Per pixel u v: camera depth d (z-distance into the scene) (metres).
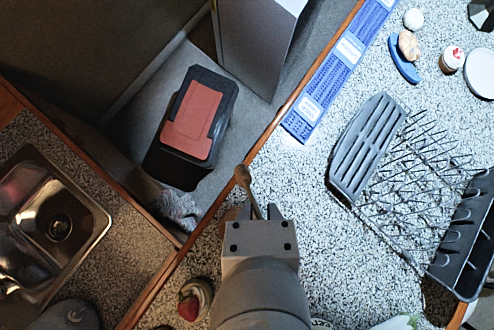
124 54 1.416
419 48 0.770
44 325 0.657
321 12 2.011
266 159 0.680
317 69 0.746
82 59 1.206
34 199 0.944
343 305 0.650
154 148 1.650
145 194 1.108
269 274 0.180
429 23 0.837
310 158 0.699
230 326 0.154
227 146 1.726
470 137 0.791
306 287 0.643
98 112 1.510
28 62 1.005
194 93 1.246
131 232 0.850
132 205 0.863
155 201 1.019
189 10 1.679
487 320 1.814
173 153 1.235
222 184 1.680
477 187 0.706
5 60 0.932
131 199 0.865
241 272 0.190
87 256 0.818
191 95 1.239
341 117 0.733
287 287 0.177
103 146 1.268
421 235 0.713
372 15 0.802
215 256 0.621
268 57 1.336
